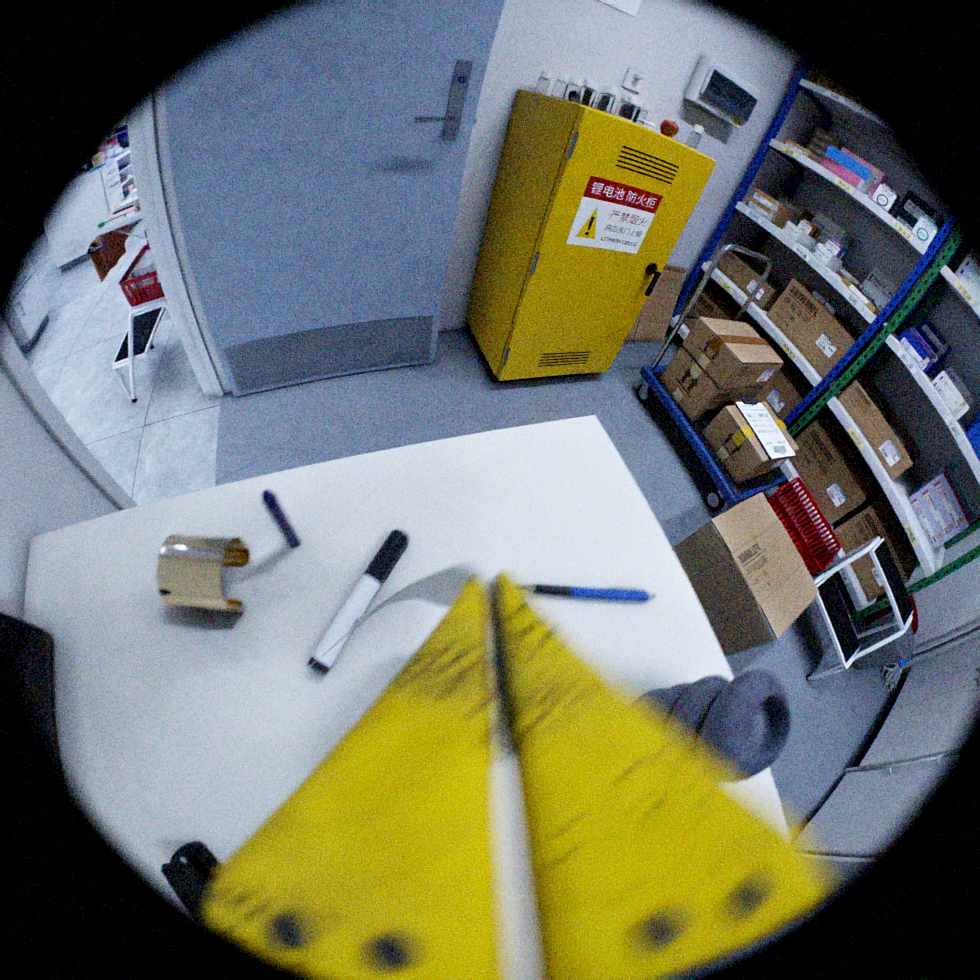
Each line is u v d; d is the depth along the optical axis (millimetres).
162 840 141
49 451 271
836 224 1143
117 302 1457
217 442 1188
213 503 308
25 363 204
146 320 1144
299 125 620
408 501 358
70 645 192
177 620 247
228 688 234
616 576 363
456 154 865
